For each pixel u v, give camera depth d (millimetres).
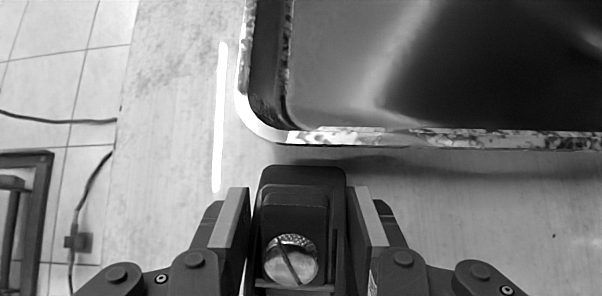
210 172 155
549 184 142
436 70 160
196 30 179
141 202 153
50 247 1034
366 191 120
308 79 163
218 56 173
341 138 124
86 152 1126
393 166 149
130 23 1278
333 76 163
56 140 1150
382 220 111
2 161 1129
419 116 154
